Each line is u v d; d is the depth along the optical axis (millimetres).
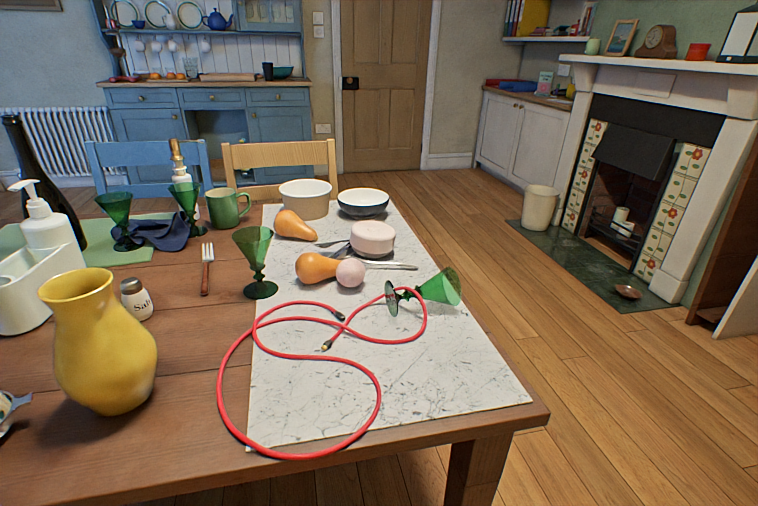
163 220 1078
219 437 510
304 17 3327
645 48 2024
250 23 3052
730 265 1825
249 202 1091
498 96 3687
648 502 1192
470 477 640
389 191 3604
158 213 1142
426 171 4172
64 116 3314
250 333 691
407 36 3570
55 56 3108
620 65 2286
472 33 3662
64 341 468
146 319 720
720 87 1778
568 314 2012
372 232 905
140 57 3194
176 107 3049
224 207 1028
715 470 1285
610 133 2392
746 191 1664
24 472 465
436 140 4091
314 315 733
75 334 465
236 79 3041
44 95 3216
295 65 3453
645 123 2181
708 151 1877
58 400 558
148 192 1374
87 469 470
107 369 483
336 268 804
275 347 656
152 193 1377
